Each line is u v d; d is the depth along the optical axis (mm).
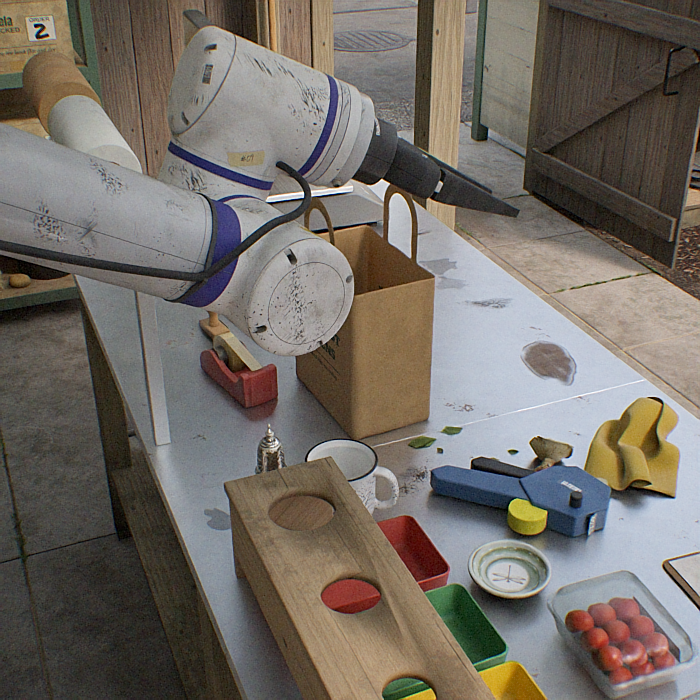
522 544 1180
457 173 1040
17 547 2532
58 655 2218
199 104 837
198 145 863
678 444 1398
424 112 2529
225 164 863
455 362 1598
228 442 1405
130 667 2186
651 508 1275
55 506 2675
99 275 717
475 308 1762
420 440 1406
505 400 1499
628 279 3888
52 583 2417
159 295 759
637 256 4079
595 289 3812
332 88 893
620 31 3847
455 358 1609
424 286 1338
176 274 718
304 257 761
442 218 2665
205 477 1335
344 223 2051
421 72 2500
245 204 831
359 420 1392
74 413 3070
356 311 1305
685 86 3592
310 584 963
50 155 666
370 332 1332
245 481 1106
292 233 778
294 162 898
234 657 1060
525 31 4761
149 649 2231
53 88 1612
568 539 1223
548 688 1022
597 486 1260
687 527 1242
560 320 1722
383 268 1482
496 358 1609
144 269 696
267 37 3702
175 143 879
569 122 4228
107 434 2394
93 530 2588
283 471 1122
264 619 1107
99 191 683
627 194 4008
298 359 1535
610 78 3958
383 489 1311
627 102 3866
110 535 2570
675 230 3799
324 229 2078
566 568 1178
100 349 2282
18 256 683
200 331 1691
